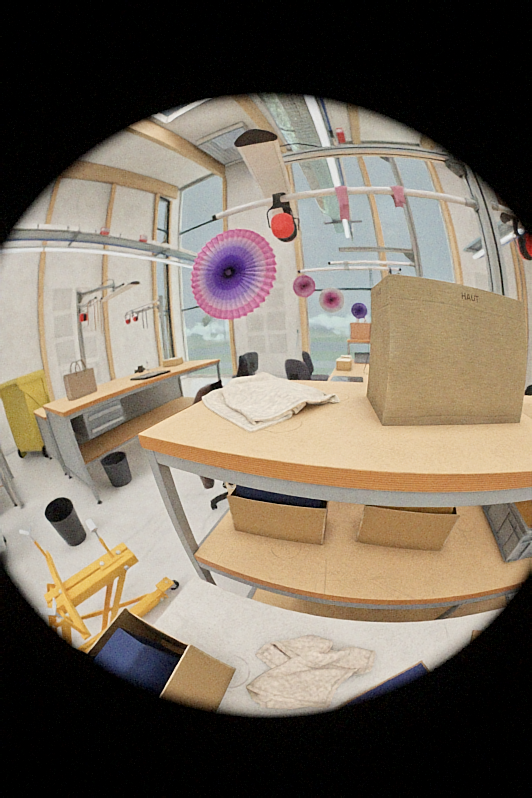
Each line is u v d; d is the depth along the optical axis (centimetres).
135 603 78.5
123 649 10.2
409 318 29.0
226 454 30.5
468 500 19.8
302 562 44.1
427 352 29.5
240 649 23.9
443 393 30.3
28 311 240.6
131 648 10.7
